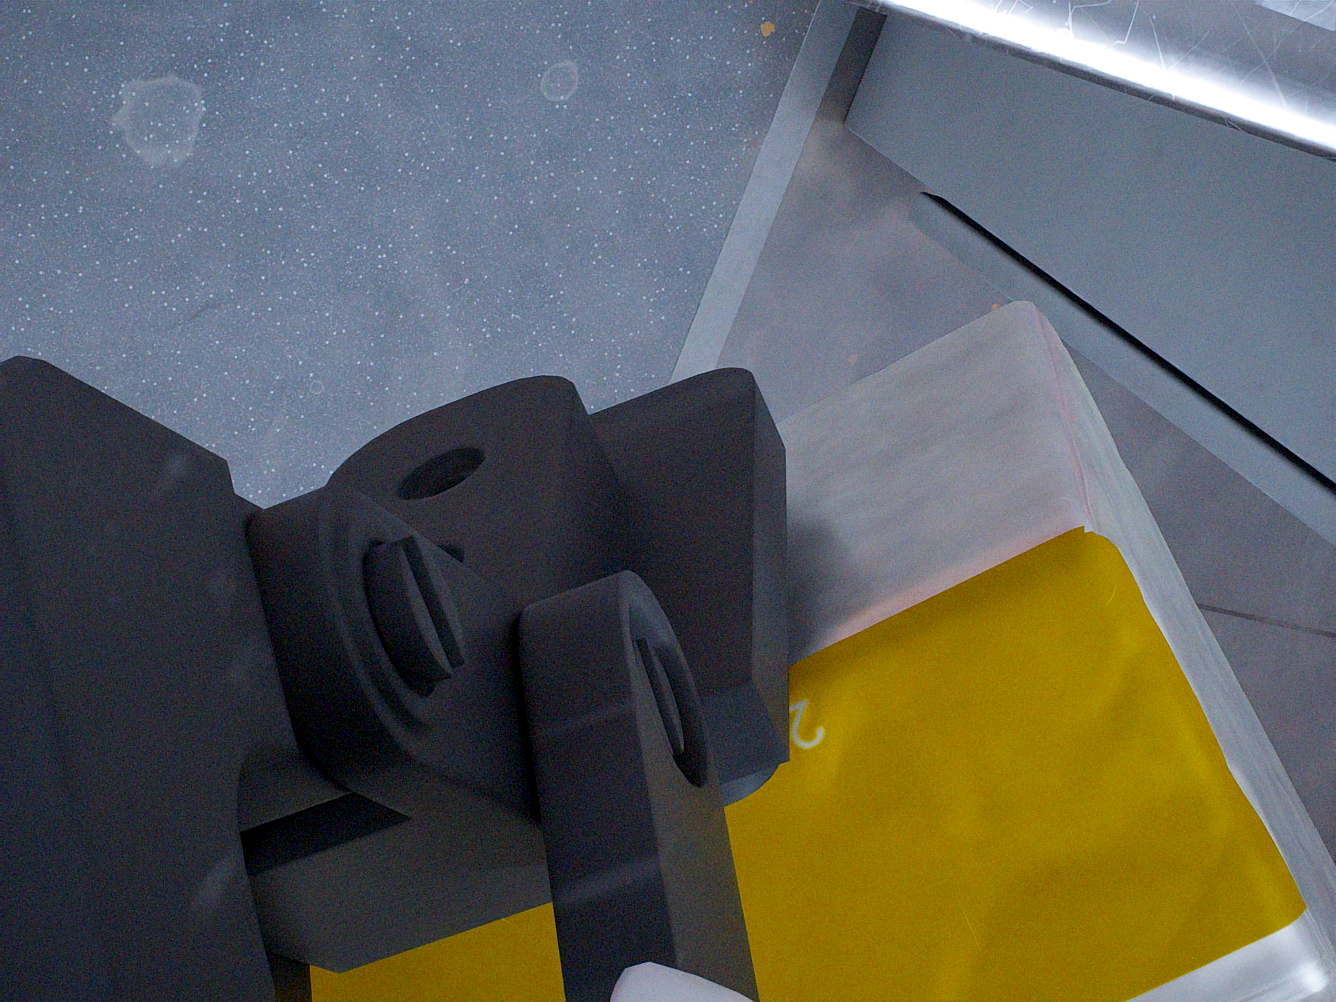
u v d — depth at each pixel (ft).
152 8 4.466
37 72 4.439
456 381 4.952
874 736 0.508
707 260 5.042
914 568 0.511
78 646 0.299
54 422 0.314
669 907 0.393
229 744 0.330
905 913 0.520
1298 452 3.857
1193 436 4.065
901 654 0.502
